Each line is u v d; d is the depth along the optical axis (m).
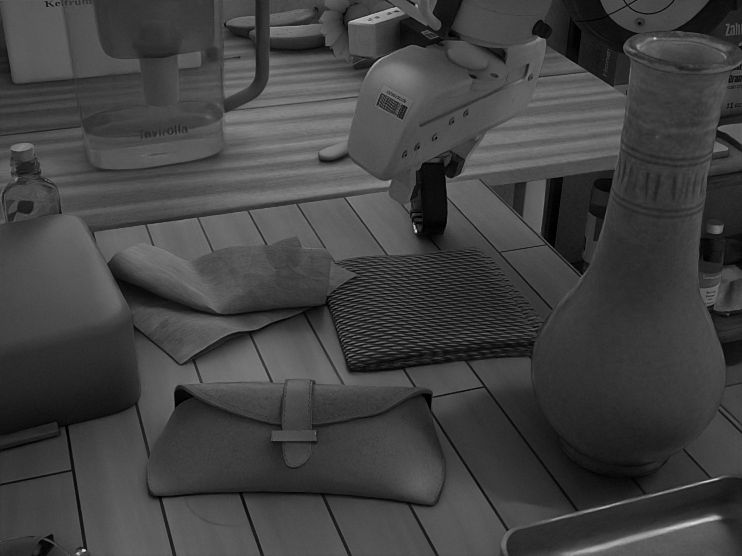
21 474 0.567
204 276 0.737
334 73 1.589
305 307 0.718
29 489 0.556
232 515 0.542
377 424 0.558
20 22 1.485
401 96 0.681
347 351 0.666
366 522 0.539
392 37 0.753
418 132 0.710
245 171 1.274
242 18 1.726
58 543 0.522
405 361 0.657
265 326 0.699
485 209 0.857
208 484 0.551
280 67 1.610
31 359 0.572
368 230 0.821
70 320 0.586
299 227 0.824
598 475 0.573
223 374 0.650
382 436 0.556
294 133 1.381
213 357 0.666
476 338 0.676
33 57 1.516
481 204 0.865
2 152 1.312
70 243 0.665
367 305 0.704
